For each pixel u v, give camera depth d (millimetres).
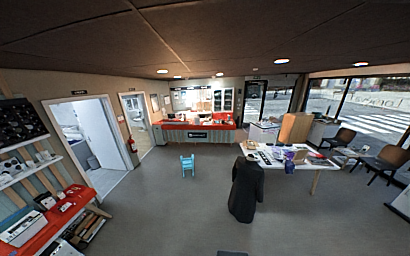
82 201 1313
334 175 2232
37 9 375
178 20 597
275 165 1744
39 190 1158
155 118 4058
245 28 720
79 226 1451
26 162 1011
